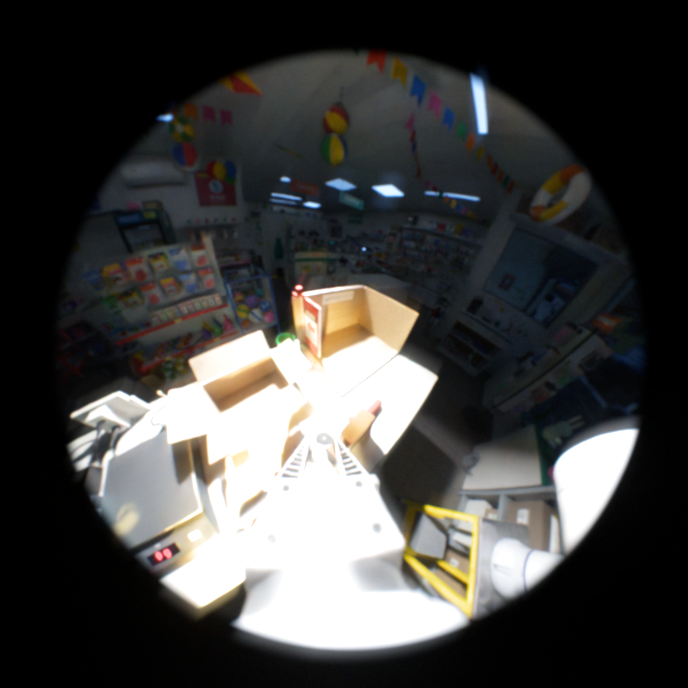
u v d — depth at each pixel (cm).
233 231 186.8
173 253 60.2
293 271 298.2
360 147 109.4
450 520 63.5
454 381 186.1
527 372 79.8
